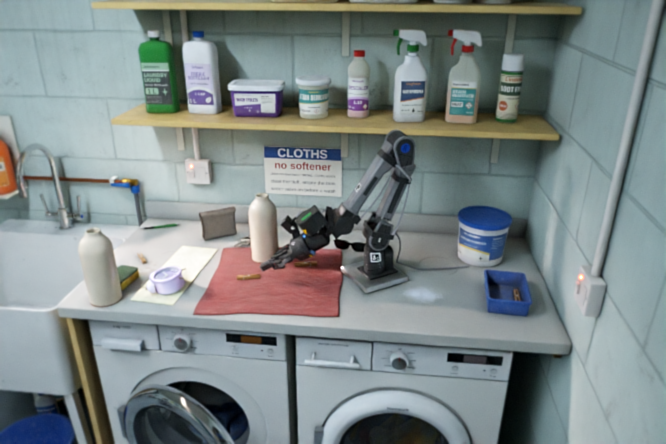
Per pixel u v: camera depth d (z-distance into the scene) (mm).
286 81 1831
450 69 1753
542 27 1670
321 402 1632
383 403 1550
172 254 1825
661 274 958
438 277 1694
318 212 1532
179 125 1683
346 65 1786
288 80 1828
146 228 1995
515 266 1759
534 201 1848
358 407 1570
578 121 1440
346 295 1599
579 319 1356
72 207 2132
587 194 1346
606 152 1238
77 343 1624
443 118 1724
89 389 1701
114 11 1800
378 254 1626
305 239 1600
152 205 2066
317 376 1592
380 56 1762
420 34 1590
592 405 1241
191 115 1748
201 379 1678
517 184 1885
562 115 1583
